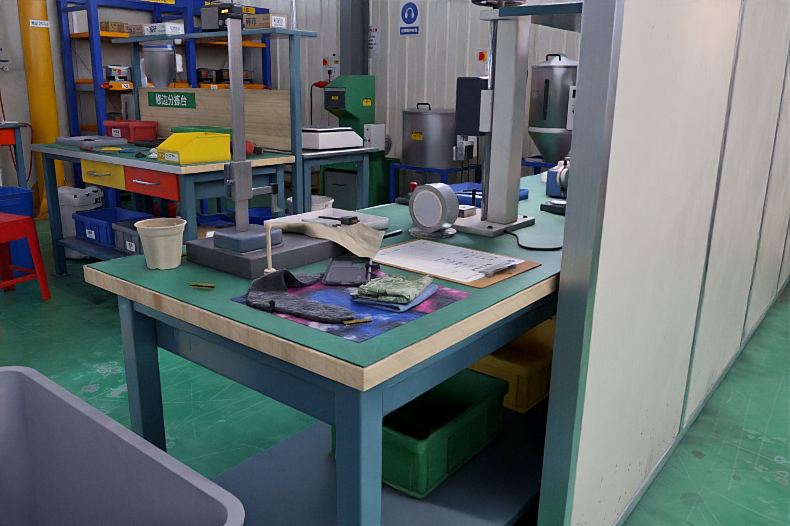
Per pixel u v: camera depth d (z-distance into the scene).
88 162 3.301
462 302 1.060
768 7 2.071
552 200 1.881
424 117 5.093
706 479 1.923
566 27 1.539
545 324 2.185
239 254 1.170
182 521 0.858
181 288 1.104
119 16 6.217
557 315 1.236
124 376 2.531
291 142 3.255
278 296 1.046
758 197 2.544
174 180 2.844
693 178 1.671
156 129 3.878
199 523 0.832
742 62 1.899
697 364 2.151
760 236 2.731
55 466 1.099
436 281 1.173
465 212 1.661
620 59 1.125
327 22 6.565
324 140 3.499
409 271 1.231
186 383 2.485
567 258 1.200
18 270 3.451
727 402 2.410
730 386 2.543
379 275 1.200
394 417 1.796
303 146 3.547
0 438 1.153
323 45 6.659
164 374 2.557
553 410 1.283
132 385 1.289
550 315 1.500
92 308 3.287
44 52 5.331
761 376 2.638
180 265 1.243
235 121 1.148
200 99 3.666
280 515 1.389
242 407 2.309
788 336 3.084
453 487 1.500
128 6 6.213
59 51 5.838
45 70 5.362
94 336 2.924
